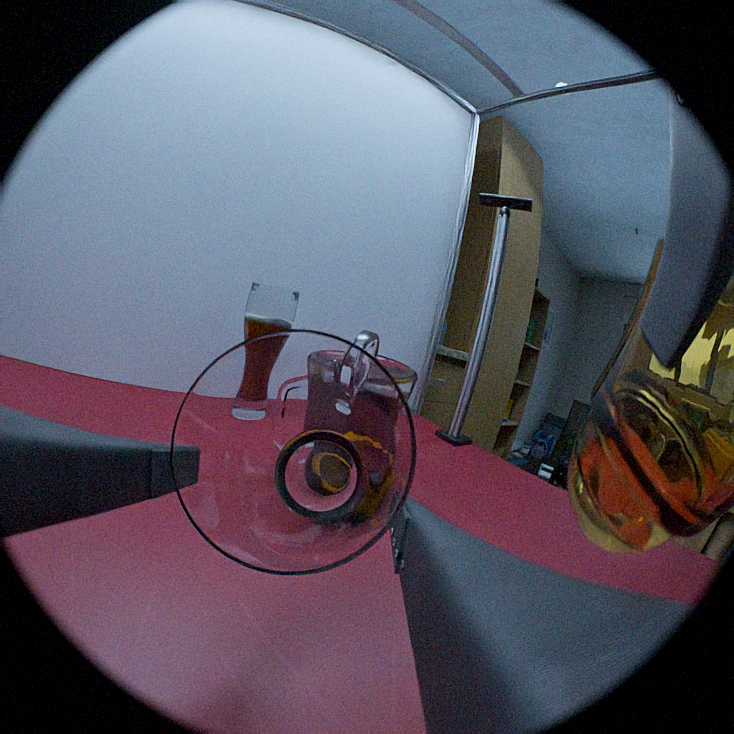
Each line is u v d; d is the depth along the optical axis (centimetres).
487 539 23.9
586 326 309.8
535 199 126.1
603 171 112.2
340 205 50.4
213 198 37.9
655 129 45.1
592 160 109.2
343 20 56.9
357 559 19.0
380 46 39.0
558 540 23.3
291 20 26.4
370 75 43.4
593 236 204.6
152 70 18.0
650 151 62.0
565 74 53.3
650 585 10.2
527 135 121.9
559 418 300.1
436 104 54.8
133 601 7.1
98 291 30.3
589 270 283.3
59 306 25.4
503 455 230.4
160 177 31.1
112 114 18.4
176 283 38.5
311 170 45.4
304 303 51.7
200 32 18.0
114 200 27.2
